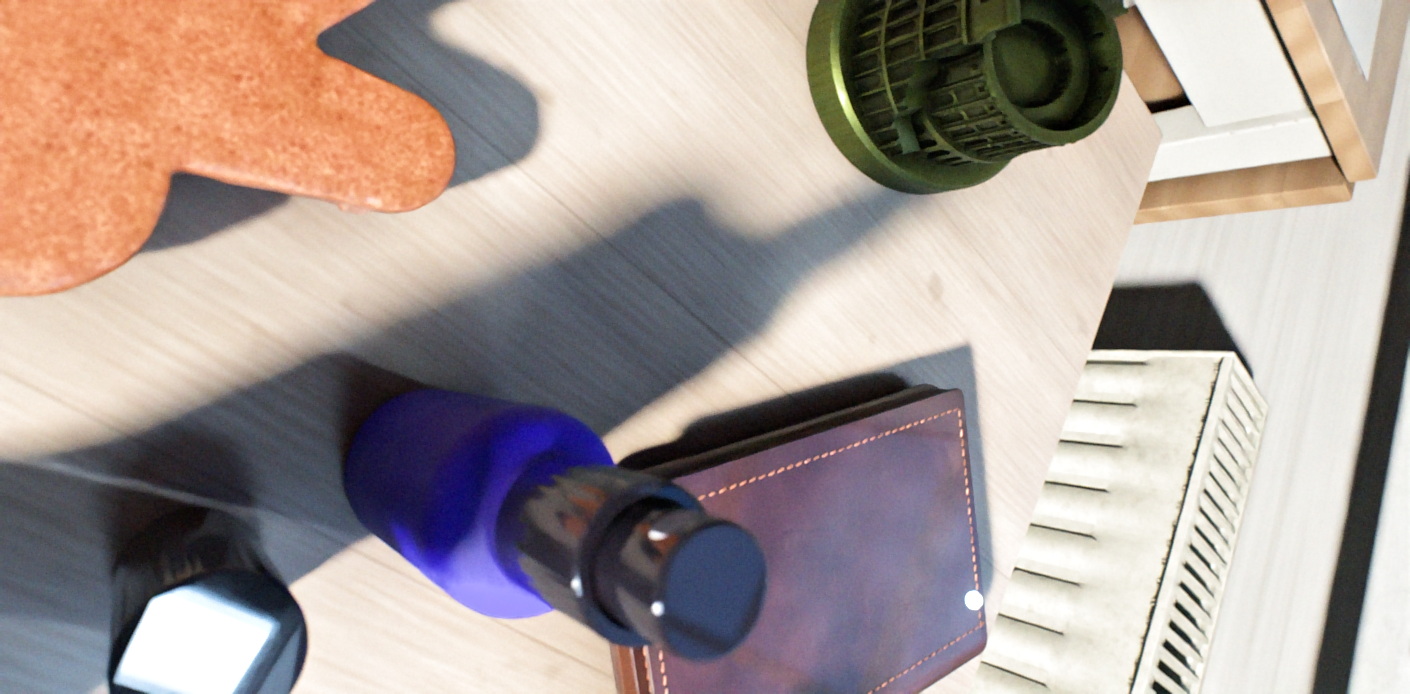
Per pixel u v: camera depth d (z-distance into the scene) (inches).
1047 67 9.94
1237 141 25.50
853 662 8.63
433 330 6.81
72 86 4.77
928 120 9.01
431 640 6.76
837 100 9.09
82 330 5.40
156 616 4.06
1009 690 20.03
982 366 11.25
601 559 3.64
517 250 7.26
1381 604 17.98
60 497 5.32
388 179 5.87
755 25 8.91
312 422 6.25
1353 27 21.91
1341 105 21.76
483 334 7.07
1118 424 22.05
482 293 7.07
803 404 9.27
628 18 7.96
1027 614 21.06
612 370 7.82
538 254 7.38
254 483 6.00
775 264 9.04
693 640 3.35
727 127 8.67
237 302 5.95
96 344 5.44
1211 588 20.30
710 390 8.50
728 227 8.66
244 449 5.97
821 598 8.36
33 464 5.23
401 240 6.66
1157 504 20.07
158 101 5.03
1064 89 9.80
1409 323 22.64
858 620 8.68
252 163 5.35
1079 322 12.75
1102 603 19.65
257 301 6.03
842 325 9.65
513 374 7.23
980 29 7.72
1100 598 19.75
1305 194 24.89
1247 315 26.20
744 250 8.79
